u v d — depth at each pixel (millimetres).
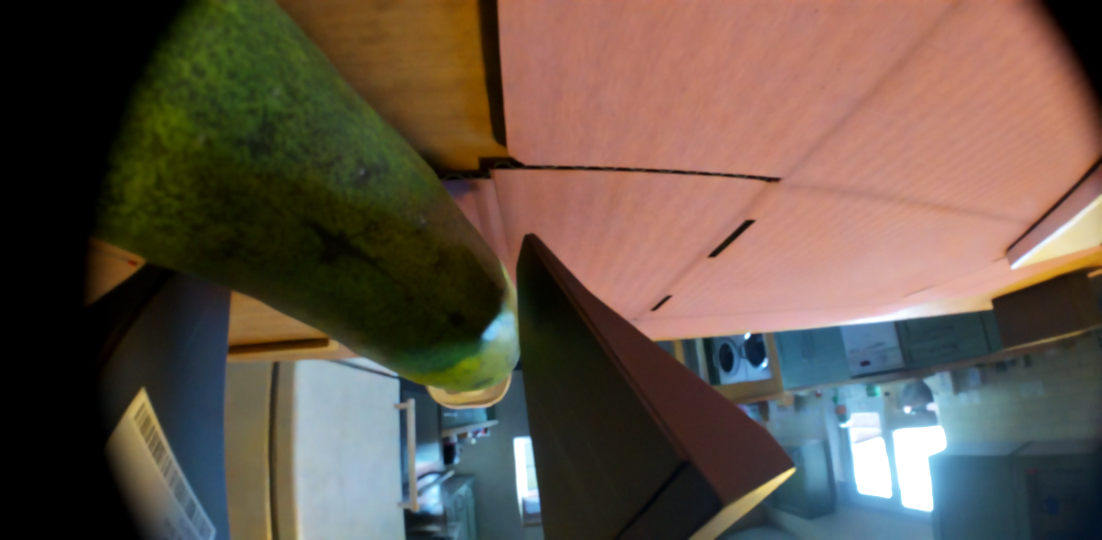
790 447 3314
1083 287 305
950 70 58
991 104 65
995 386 1722
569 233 120
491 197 95
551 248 130
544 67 58
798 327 397
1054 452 1190
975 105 67
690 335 362
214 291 52
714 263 162
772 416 3550
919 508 2303
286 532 483
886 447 2676
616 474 63
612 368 63
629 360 64
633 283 177
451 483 3201
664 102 69
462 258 74
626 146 81
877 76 62
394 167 53
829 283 215
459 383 97
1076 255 212
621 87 64
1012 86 59
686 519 51
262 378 548
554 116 70
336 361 757
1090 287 313
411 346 72
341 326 58
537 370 88
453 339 79
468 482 3347
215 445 51
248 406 528
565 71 59
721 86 65
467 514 3128
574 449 74
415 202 58
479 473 3749
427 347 75
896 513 2403
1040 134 74
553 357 81
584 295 77
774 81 64
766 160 90
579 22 50
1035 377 1479
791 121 76
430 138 74
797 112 73
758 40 55
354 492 712
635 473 58
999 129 74
